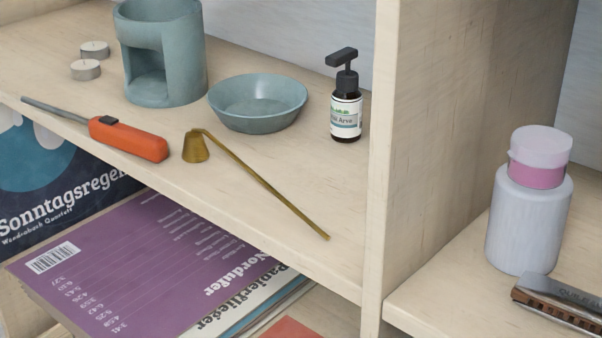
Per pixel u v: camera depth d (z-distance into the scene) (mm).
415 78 479
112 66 952
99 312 1001
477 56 540
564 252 607
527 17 587
